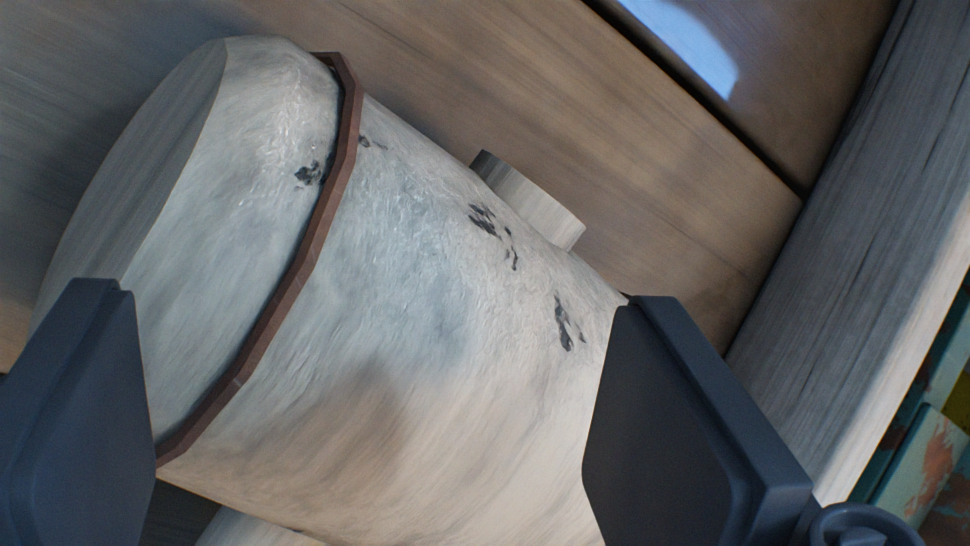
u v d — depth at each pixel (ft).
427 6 0.650
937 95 0.903
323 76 0.421
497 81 0.712
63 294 0.261
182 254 0.342
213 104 0.369
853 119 0.993
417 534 0.482
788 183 1.030
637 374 0.296
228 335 0.355
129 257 0.348
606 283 0.623
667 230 0.895
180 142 0.380
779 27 0.883
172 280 0.341
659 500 0.269
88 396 0.231
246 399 0.375
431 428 0.433
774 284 1.006
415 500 0.455
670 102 0.831
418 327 0.415
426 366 0.420
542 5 0.708
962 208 0.836
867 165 0.954
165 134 0.415
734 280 0.993
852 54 0.976
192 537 0.704
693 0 0.800
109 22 0.521
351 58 0.632
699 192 0.902
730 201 0.937
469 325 0.439
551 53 0.731
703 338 0.288
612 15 0.767
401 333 0.408
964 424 2.672
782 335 0.970
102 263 0.383
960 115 0.869
